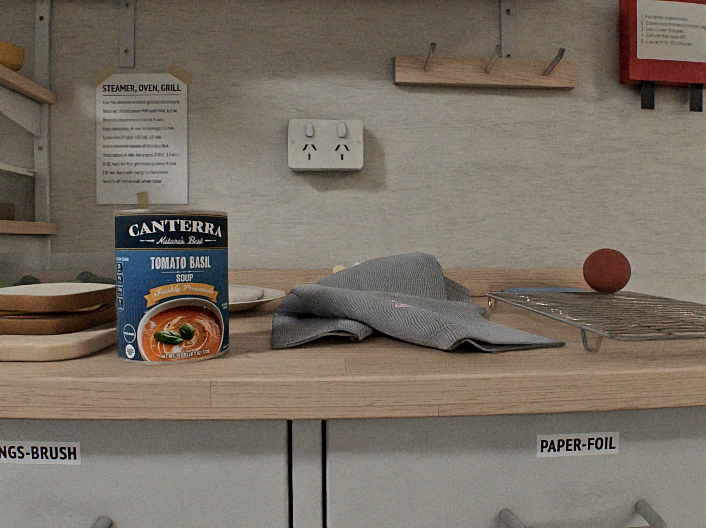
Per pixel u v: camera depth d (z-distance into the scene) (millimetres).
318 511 334
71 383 299
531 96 757
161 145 731
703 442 343
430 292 573
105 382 300
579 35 757
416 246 758
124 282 337
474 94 753
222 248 365
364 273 582
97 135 726
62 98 724
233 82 735
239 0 730
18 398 298
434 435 333
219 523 329
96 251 736
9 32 716
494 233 763
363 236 754
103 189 730
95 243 735
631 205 772
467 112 754
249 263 748
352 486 332
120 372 313
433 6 744
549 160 763
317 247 751
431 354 367
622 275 574
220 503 329
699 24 730
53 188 729
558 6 753
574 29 756
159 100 729
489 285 747
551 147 762
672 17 727
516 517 329
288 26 735
